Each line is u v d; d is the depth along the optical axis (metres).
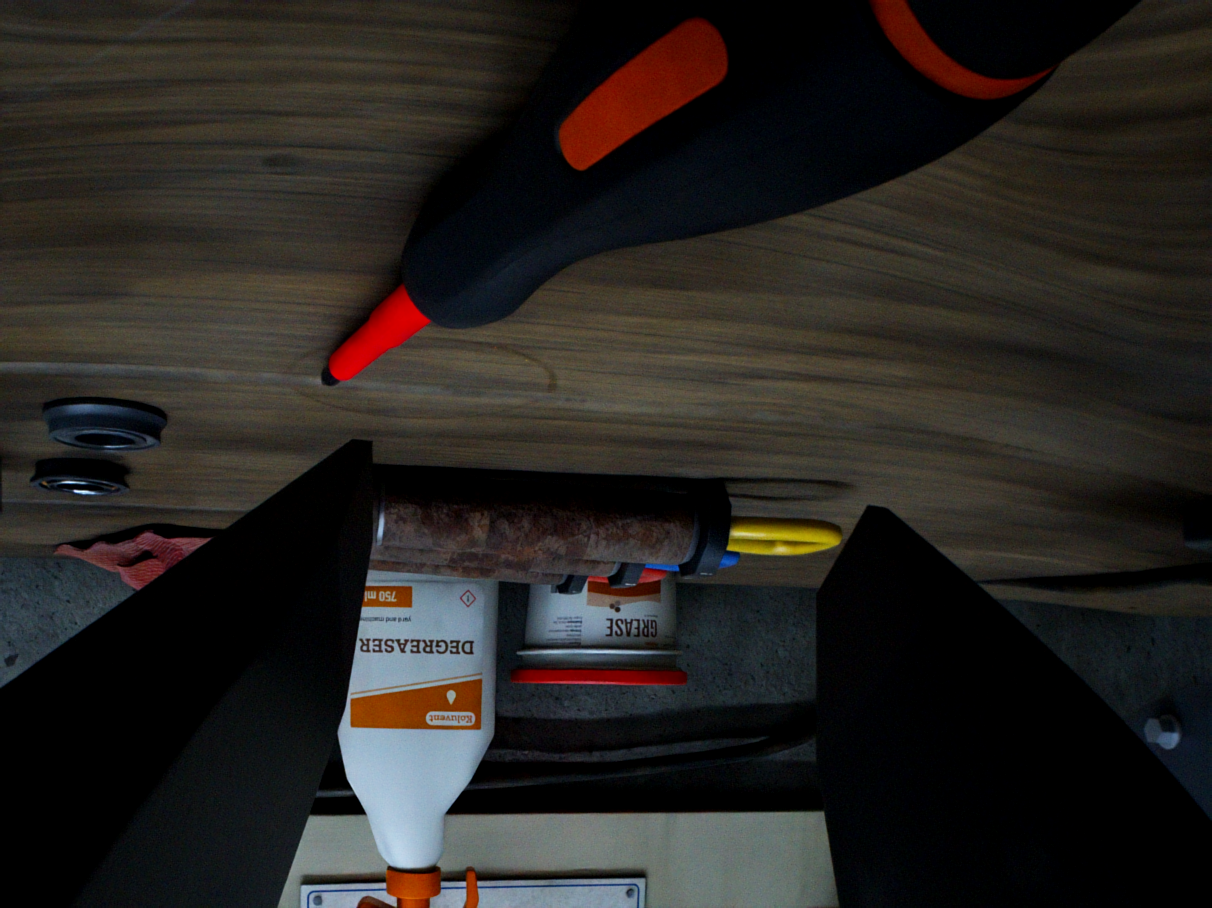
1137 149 0.110
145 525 0.487
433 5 0.091
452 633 0.575
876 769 0.066
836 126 0.066
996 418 0.246
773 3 0.060
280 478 0.363
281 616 0.052
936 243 0.143
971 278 0.155
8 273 0.167
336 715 0.073
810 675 0.759
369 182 0.138
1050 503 0.357
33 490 0.394
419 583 0.571
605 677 0.575
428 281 0.139
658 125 0.078
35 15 0.090
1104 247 0.132
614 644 0.580
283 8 0.091
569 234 0.107
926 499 0.373
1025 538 0.451
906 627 0.063
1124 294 0.148
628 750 0.739
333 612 0.063
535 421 0.276
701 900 0.745
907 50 0.057
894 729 0.064
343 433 0.294
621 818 0.724
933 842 0.059
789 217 0.142
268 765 0.057
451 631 0.575
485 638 0.584
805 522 0.343
